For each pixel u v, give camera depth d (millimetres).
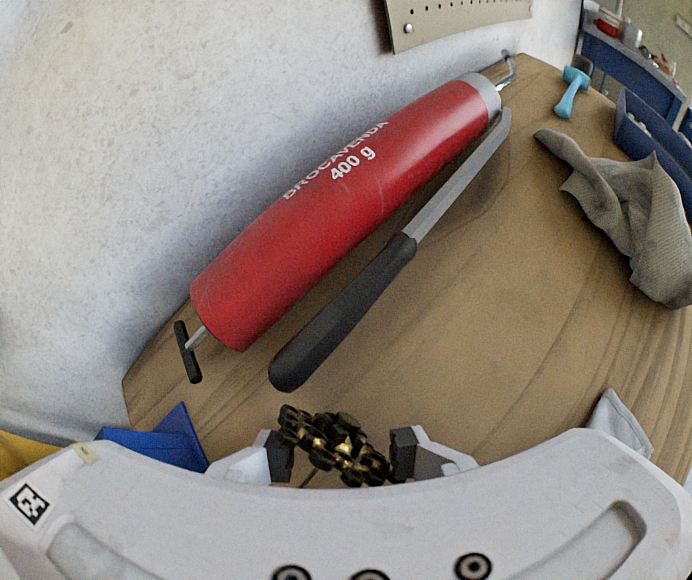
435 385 133
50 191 81
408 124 150
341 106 204
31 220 75
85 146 88
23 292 85
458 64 247
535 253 146
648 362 82
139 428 166
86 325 148
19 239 70
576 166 138
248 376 164
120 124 99
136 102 99
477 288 149
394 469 91
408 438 93
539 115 202
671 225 66
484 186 180
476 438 114
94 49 56
